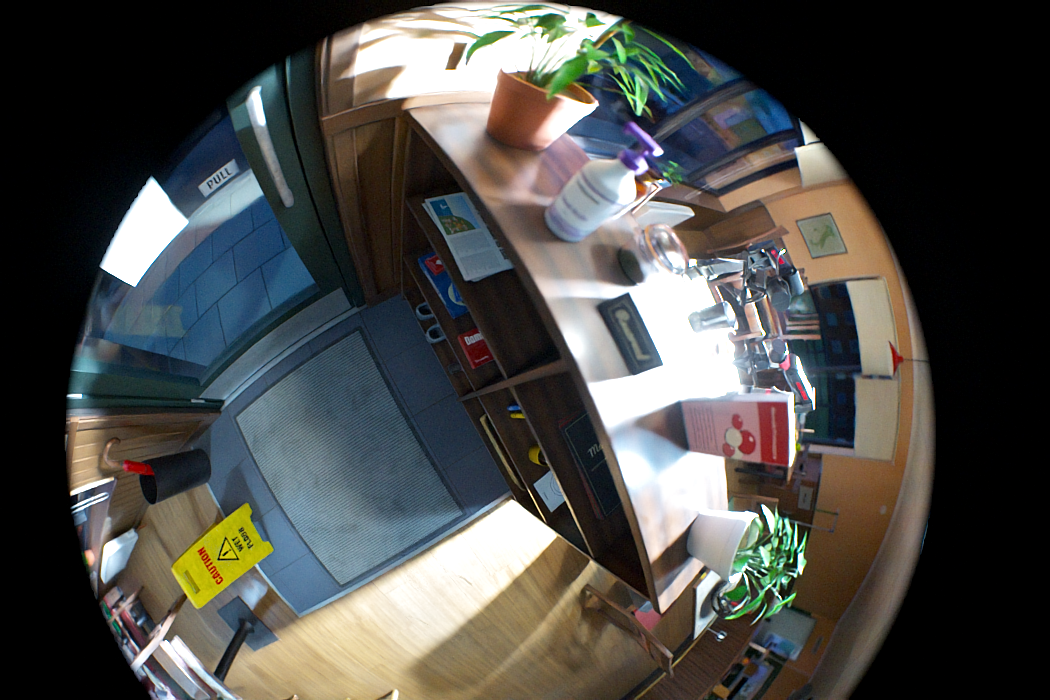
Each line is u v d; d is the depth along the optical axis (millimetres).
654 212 1046
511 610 1509
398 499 1252
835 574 1453
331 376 1106
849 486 1323
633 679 2202
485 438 1286
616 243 358
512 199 296
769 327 1324
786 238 1114
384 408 1203
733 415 317
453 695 1430
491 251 562
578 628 1720
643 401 387
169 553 683
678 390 417
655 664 2326
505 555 1463
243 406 950
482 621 1451
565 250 327
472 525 1388
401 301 1187
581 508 712
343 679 1156
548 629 1623
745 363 628
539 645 1616
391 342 1192
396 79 127
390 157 359
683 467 436
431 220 523
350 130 212
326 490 1131
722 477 503
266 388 992
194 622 700
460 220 529
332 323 1081
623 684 2142
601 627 1808
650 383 391
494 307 595
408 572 1291
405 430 1243
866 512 950
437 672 1377
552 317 330
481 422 1248
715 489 494
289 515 1065
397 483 1246
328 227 500
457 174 276
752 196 977
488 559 1431
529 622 1563
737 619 2154
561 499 1055
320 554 1125
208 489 871
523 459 995
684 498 447
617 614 1853
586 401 369
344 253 666
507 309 605
